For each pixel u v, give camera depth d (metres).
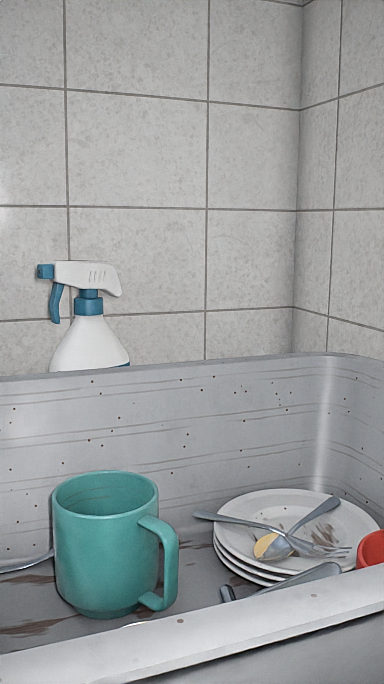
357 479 0.573
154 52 0.771
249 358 0.587
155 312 0.840
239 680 0.218
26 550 0.506
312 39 0.819
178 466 0.554
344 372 0.595
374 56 0.699
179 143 0.807
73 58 0.735
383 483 0.538
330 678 0.239
